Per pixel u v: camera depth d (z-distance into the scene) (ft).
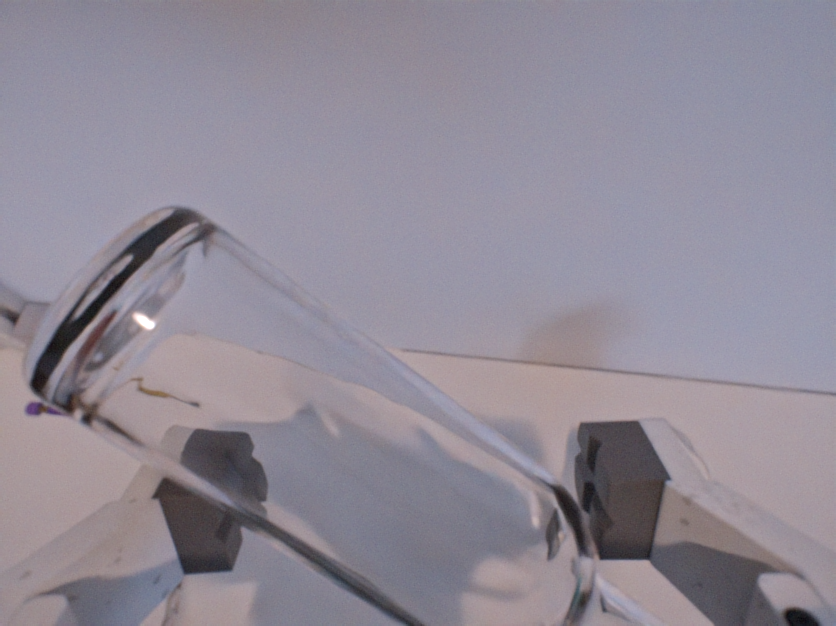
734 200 0.714
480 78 0.586
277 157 0.741
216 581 1.135
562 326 1.114
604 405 1.267
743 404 1.260
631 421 0.324
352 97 0.630
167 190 0.842
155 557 0.295
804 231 0.755
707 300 0.953
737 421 1.244
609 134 0.636
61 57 0.630
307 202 0.827
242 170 0.776
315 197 0.813
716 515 0.259
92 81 0.657
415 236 0.876
